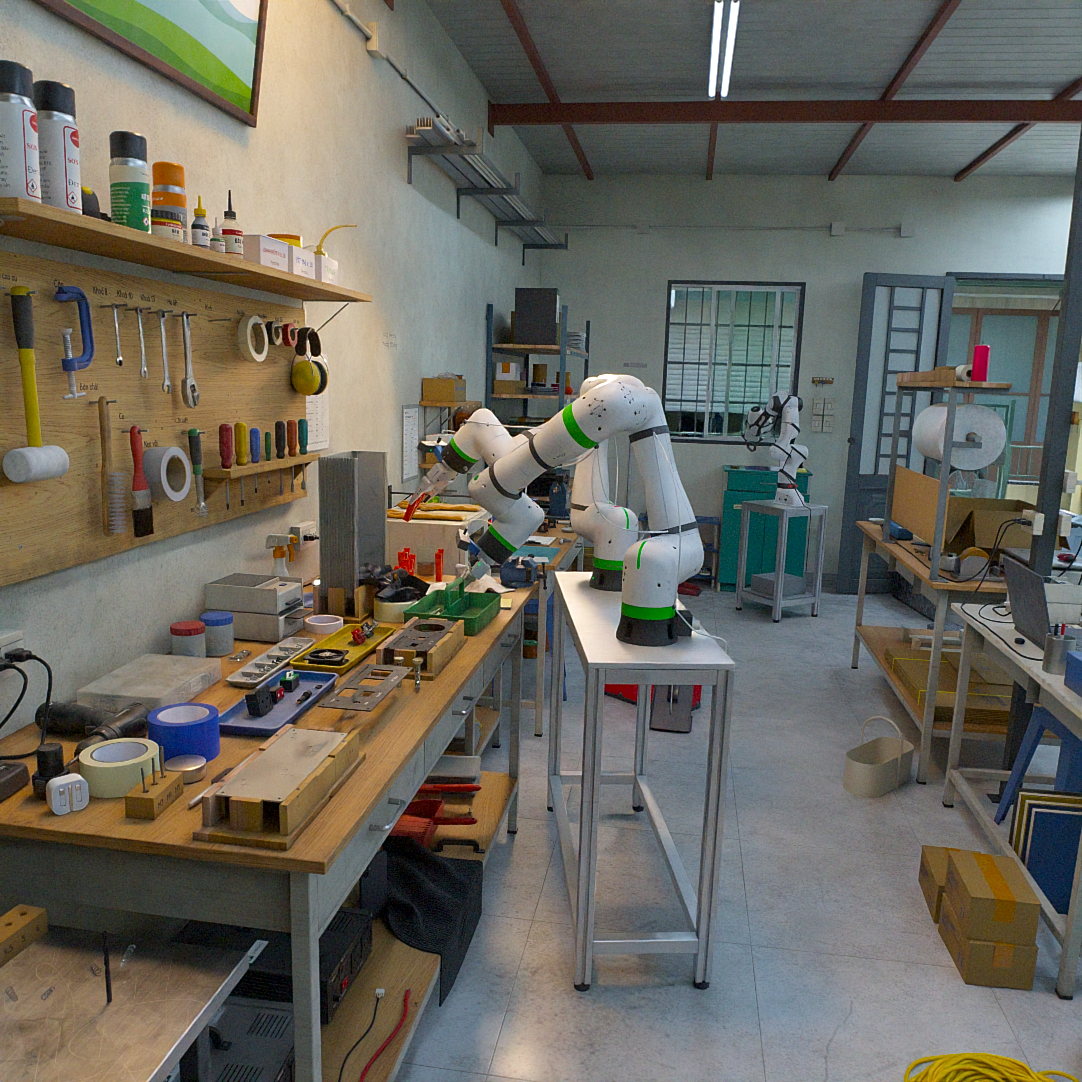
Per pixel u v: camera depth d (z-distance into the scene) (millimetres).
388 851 2513
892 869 2898
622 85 4705
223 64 2142
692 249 6749
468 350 4807
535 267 6679
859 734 4036
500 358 5632
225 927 1977
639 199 6745
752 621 5932
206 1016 1120
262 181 2426
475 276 4864
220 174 2210
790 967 2390
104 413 1718
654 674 2133
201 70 2059
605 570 2845
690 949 2270
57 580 1712
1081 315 3064
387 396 3552
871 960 2427
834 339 6704
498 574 3699
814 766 3679
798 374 6795
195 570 2207
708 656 2187
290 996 1831
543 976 2327
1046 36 3837
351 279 3105
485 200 4677
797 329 6777
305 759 1404
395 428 3673
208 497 2169
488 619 2423
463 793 2863
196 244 1830
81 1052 1033
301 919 1283
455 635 2159
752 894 2733
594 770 2165
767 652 5248
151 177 1930
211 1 2046
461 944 2250
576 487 2989
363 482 2596
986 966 2318
